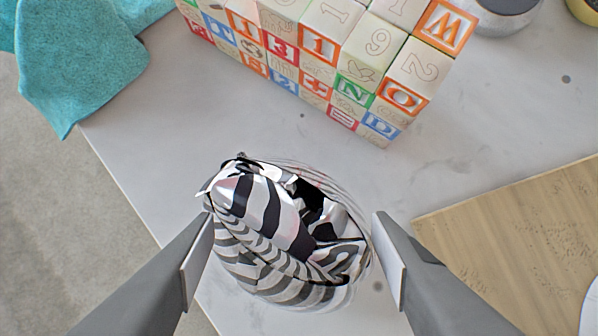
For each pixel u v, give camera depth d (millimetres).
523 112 339
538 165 330
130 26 332
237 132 338
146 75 349
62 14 304
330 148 334
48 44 312
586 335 285
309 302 133
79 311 1011
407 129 337
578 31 354
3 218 1061
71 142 1102
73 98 334
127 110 342
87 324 77
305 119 340
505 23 332
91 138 337
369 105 267
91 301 1016
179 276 99
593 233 306
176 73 349
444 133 336
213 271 314
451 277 93
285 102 343
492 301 296
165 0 339
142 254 1039
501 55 350
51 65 319
